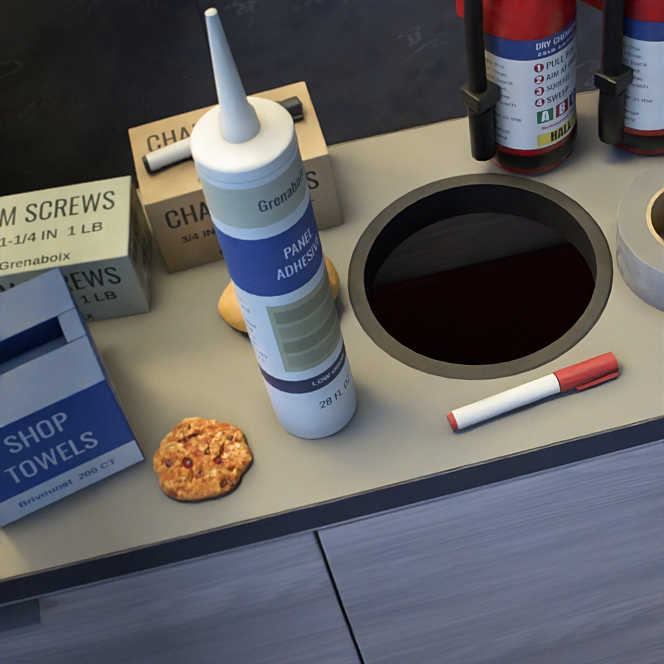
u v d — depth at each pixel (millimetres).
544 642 1295
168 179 993
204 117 751
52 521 905
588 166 1129
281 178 749
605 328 1026
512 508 1061
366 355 1003
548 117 1069
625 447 996
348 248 1066
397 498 951
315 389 908
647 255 1010
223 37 685
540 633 1274
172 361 993
